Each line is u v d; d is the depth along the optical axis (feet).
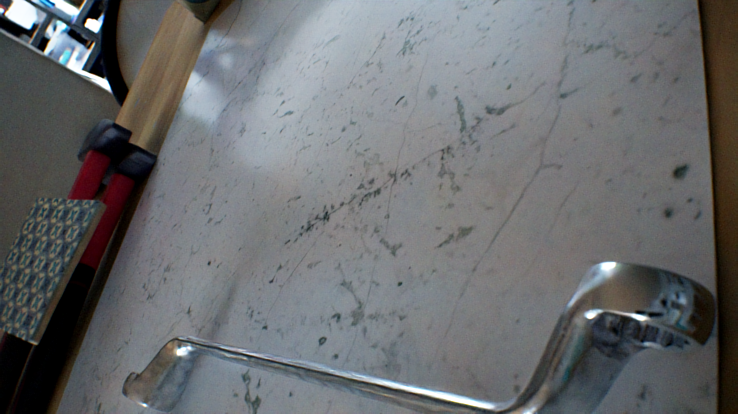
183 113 2.106
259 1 1.963
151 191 1.979
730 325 0.456
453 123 0.844
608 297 0.435
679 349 0.460
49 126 9.468
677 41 0.607
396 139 0.943
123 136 2.023
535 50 0.775
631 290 0.425
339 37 1.305
